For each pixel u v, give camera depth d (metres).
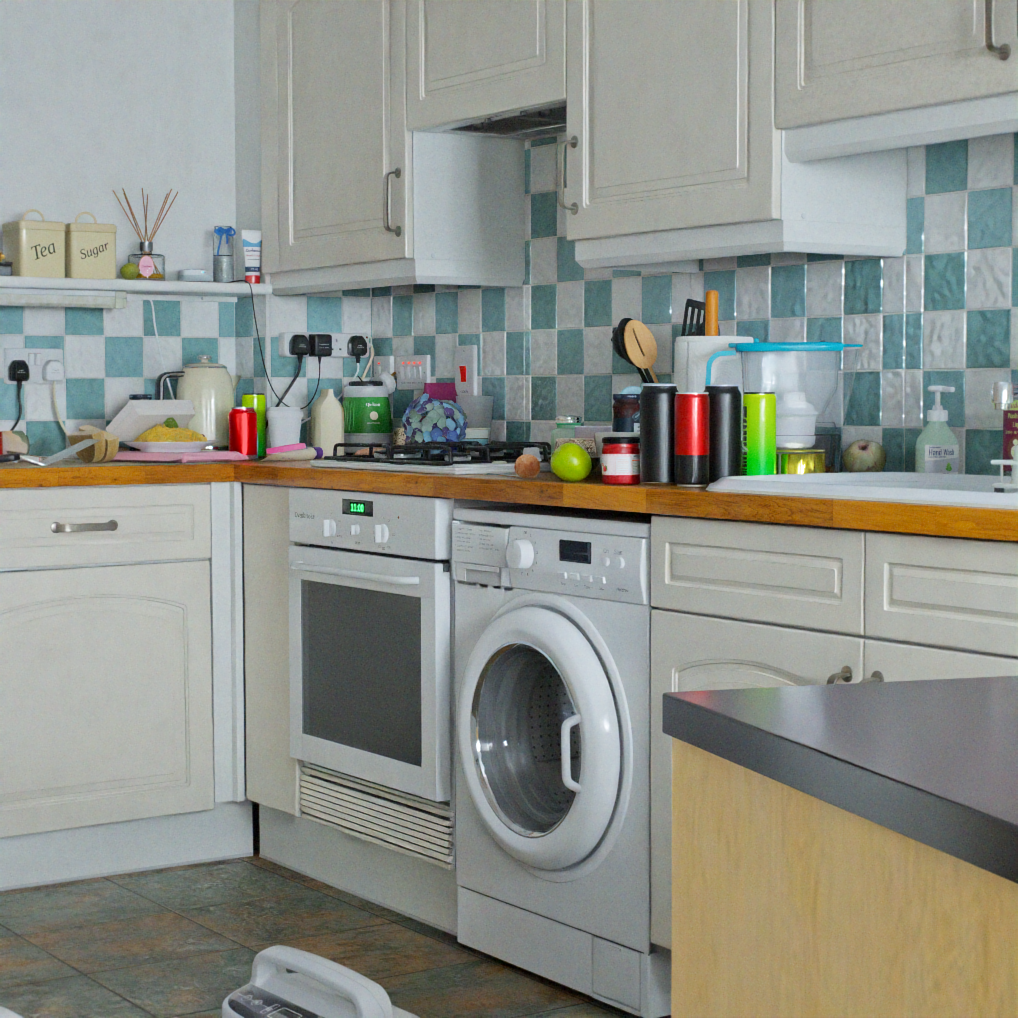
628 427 3.952
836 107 3.385
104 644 4.466
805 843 1.386
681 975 1.606
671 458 3.415
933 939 1.220
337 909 4.269
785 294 3.971
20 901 4.344
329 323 5.215
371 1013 2.573
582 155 3.973
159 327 5.141
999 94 3.111
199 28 5.170
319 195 4.842
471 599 3.857
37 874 4.481
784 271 3.970
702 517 3.421
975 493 2.821
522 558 3.640
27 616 4.370
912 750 1.345
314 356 5.156
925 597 2.870
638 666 3.438
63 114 4.983
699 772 1.563
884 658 2.941
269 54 5.024
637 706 3.444
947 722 1.458
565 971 3.649
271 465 4.470
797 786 1.374
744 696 1.586
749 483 3.207
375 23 4.601
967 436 3.592
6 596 4.339
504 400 4.788
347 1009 2.635
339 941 4.020
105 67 5.036
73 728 4.436
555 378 4.615
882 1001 1.284
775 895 1.434
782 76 3.491
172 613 4.556
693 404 3.371
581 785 3.498
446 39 4.360
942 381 3.637
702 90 3.667
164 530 4.532
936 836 1.195
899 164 3.683
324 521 4.219
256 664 4.581
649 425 3.413
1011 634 2.741
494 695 3.781
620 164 3.874
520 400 4.734
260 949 3.964
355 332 5.258
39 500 4.369
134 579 4.498
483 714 3.785
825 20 3.399
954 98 3.169
